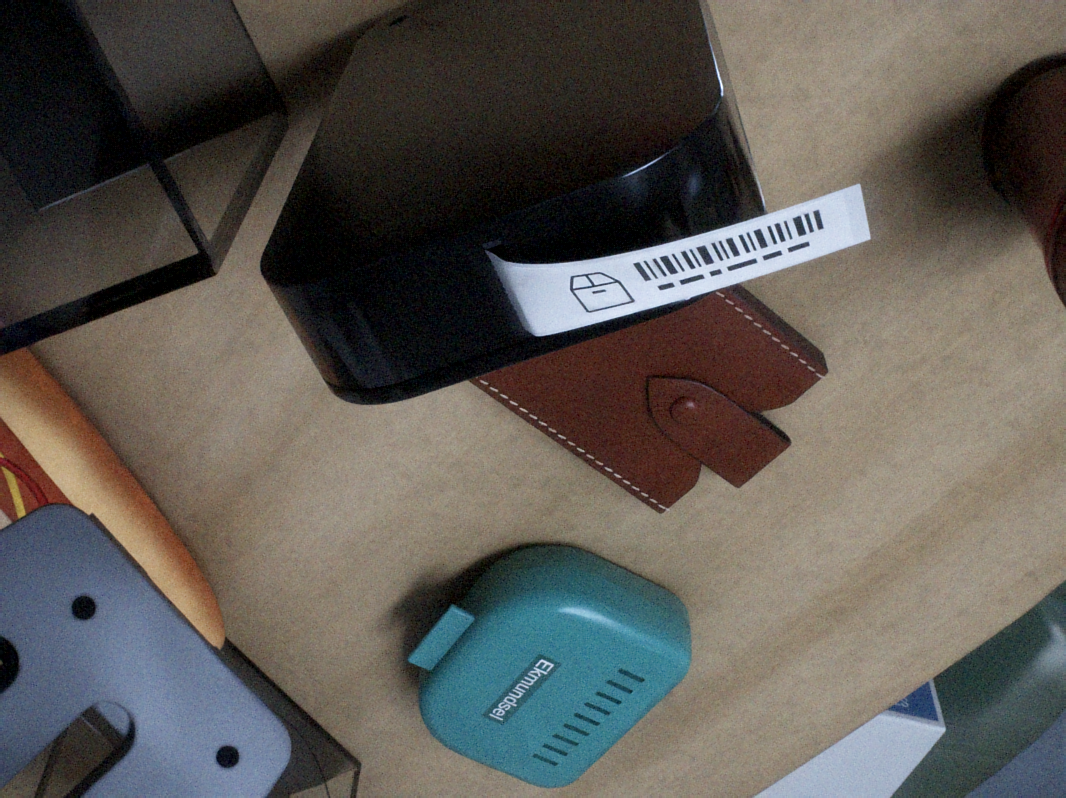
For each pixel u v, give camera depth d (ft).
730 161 0.591
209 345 1.150
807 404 1.170
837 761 2.363
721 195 0.588
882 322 1.118
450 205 0.608
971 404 1.166
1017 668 2.565
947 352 1.134
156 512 1.207
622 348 1.105
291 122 1.023
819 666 1.369
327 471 1.230
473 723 1.297
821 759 2.360
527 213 0.573
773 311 1.115
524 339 0.612
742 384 1.123
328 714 1.434
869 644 1.349
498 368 0.622
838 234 0.549
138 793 0.466
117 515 1.153
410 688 1.404
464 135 0.676
